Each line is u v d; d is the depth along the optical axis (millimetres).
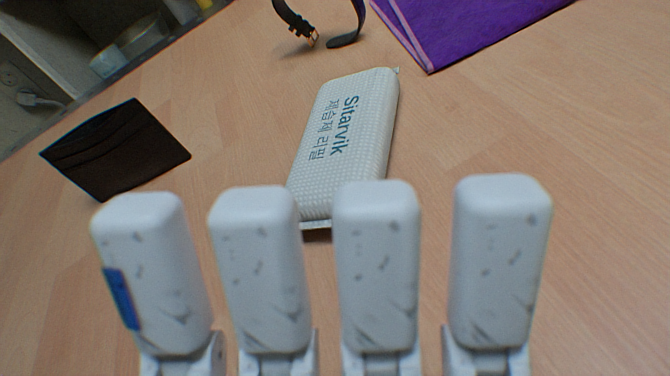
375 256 65
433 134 232
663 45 198
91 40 1004
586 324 140
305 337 76
